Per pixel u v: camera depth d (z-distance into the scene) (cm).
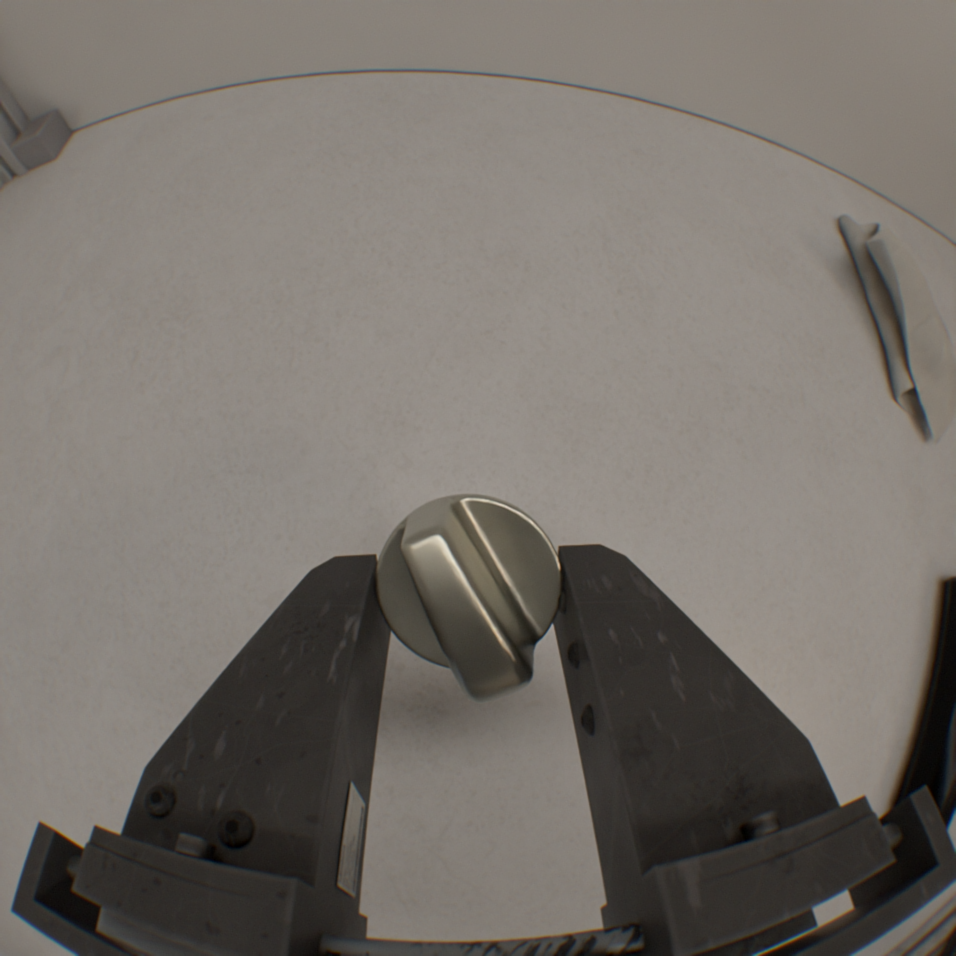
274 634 8.2
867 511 22.0
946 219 28.2
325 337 20.7
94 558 17.5
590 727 7.2
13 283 19.5
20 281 19.6
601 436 21.0
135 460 18.6
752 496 21.3
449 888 16.3
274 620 8.6
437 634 7.9
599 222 23.6
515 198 23.4
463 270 22.1
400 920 15.6
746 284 24.0
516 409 20.9
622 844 5.2
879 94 18.7
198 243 21.1
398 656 18.3
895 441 23.3
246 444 19.4
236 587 18.1
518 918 16.1
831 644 20.2
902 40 12.6
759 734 5.9
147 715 16.4
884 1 10.4
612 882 5.4
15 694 15.2
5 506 17.2
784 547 21.0
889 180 27.2
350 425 20.0
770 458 21.8
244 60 22.0
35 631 16.3
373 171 22.9
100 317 19.7
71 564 17.3
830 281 25.2
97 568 17.4
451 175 23.3
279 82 24.3
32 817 13.5
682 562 20.3
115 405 19.0
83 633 16.7
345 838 5.7
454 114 24.5
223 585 18.1
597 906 16.5
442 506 9.1
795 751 5.5
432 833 16.8
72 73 16.7
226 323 20.4
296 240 21.6
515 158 24.1
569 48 23.1
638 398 21.6
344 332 20.8
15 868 11.9
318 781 5.7
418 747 17.6
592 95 26.3
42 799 14.1
